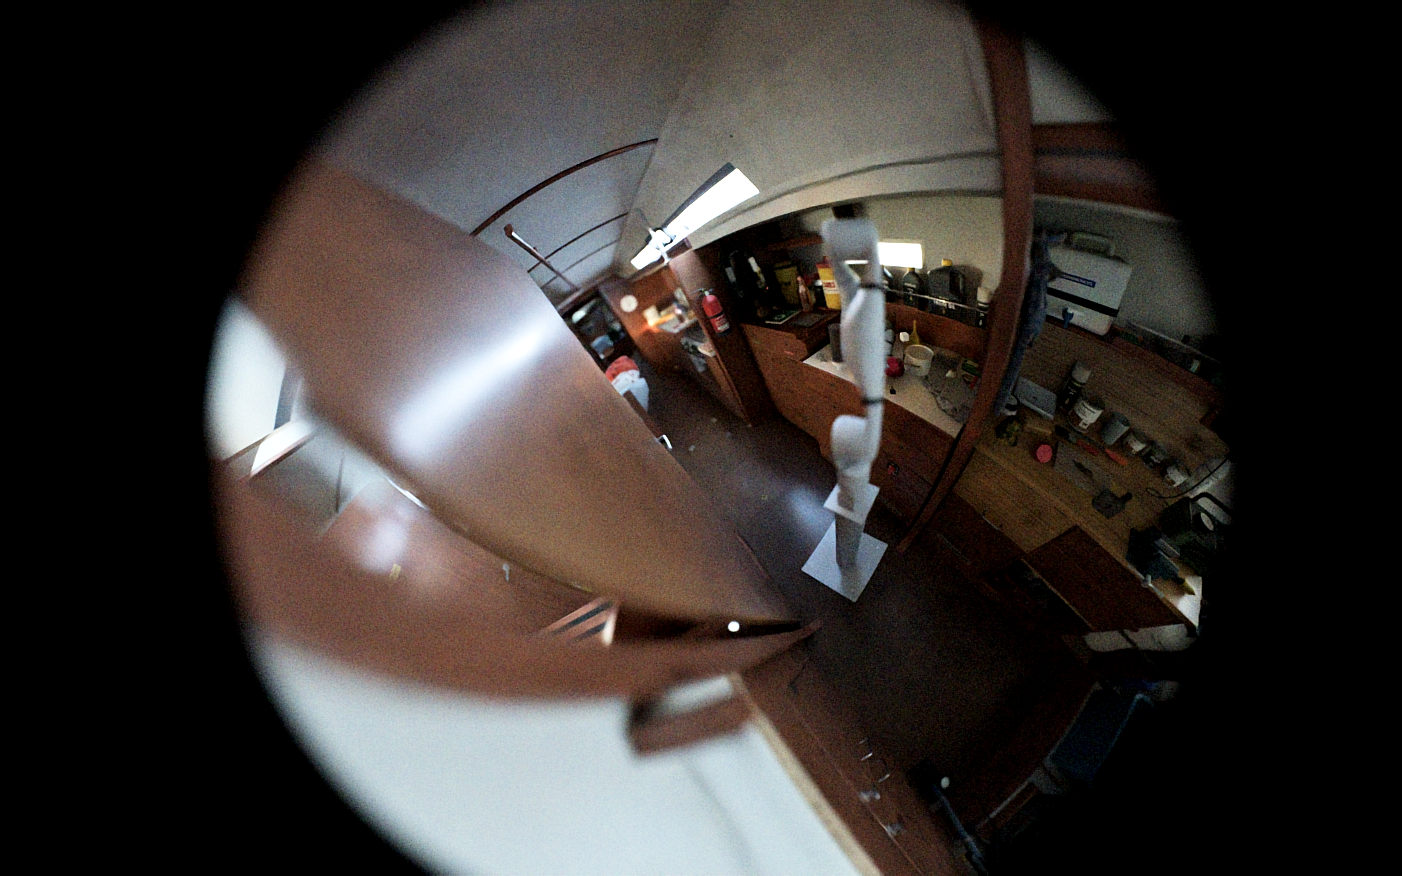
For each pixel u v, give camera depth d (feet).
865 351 1.196
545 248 2.640
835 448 1.602
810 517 4.907
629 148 1.189
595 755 0.228
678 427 9.278
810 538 4.603
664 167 1.786
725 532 3.222
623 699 0.322
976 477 1.758
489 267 0.744
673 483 2.357
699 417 9.110
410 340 0.220
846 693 2.298
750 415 7.124
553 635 0.321
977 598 2.136
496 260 0.871
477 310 0.545
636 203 2.844
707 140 1.229
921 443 2.371
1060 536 0.764
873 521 4.181
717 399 9.405
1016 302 0.594
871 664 2.471
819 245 3.920
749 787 0.332
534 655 0.248
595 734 0.287
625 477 1.242
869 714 1.850
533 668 0.225
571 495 0.664
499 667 0.173
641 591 0.647
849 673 2.533
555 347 1.356
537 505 0.484
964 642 1.823
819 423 4.693
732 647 0.949
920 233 1.988
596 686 0.298
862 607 3.240
